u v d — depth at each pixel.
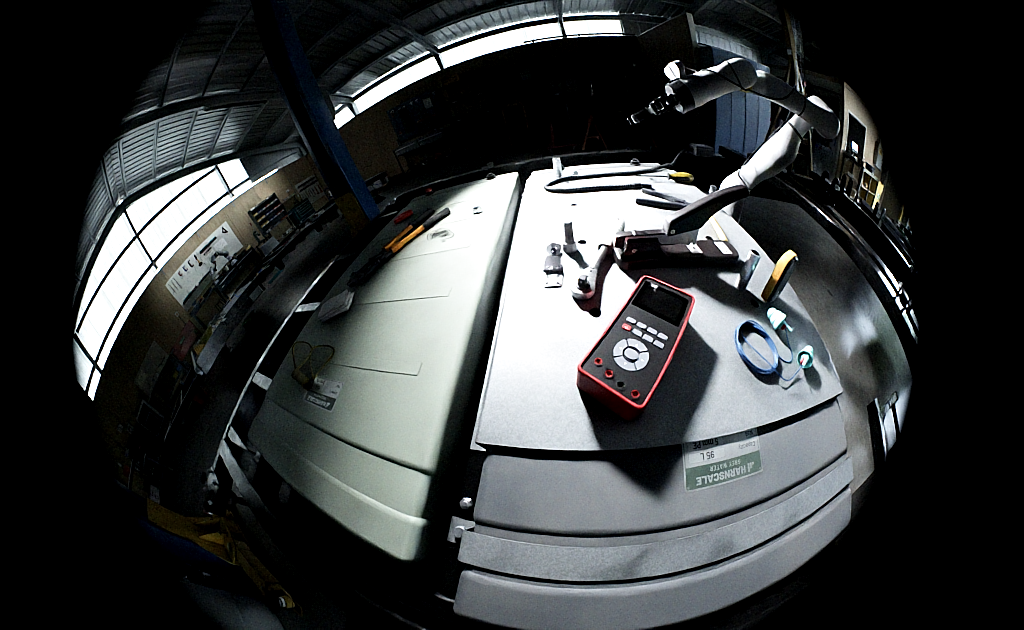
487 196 0.828
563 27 2.571
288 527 0.181
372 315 0.507
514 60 3.399
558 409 0.260
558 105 2.636
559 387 0.279
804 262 0.693
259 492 0.223
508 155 3.968
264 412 0.389
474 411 0.372
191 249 2.448
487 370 0.417
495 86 3.953
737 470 0.134
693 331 0.265
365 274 0.630
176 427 0.825
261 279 2.082
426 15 2.081
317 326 0.557
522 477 0.222
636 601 0.085
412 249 0.682
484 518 0.198
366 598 0.112
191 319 2.541
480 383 0.406
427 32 2.609
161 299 1.688
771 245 0.899
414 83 3.963
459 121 4.691
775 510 0.071
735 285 0.279
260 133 3.292
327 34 1.559
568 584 0.126
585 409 0.250
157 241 1.462
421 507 0.225
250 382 0.616
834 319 0.396
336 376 0.404
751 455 0.135
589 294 0.350
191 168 1.902
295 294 2.444
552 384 0.284
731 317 0.252
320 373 0.423
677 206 0.468
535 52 3.176
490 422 0.271
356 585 0.130
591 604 0.100
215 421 1.244
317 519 0.273
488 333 0.487
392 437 0.292
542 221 0.571
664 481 0.169
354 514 0.214
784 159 0.222
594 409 0.247
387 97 4.231
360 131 4.965
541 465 0.226
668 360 0.212
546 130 4.611
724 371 0.211
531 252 0.488
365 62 3.009
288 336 0.829
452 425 0.315
